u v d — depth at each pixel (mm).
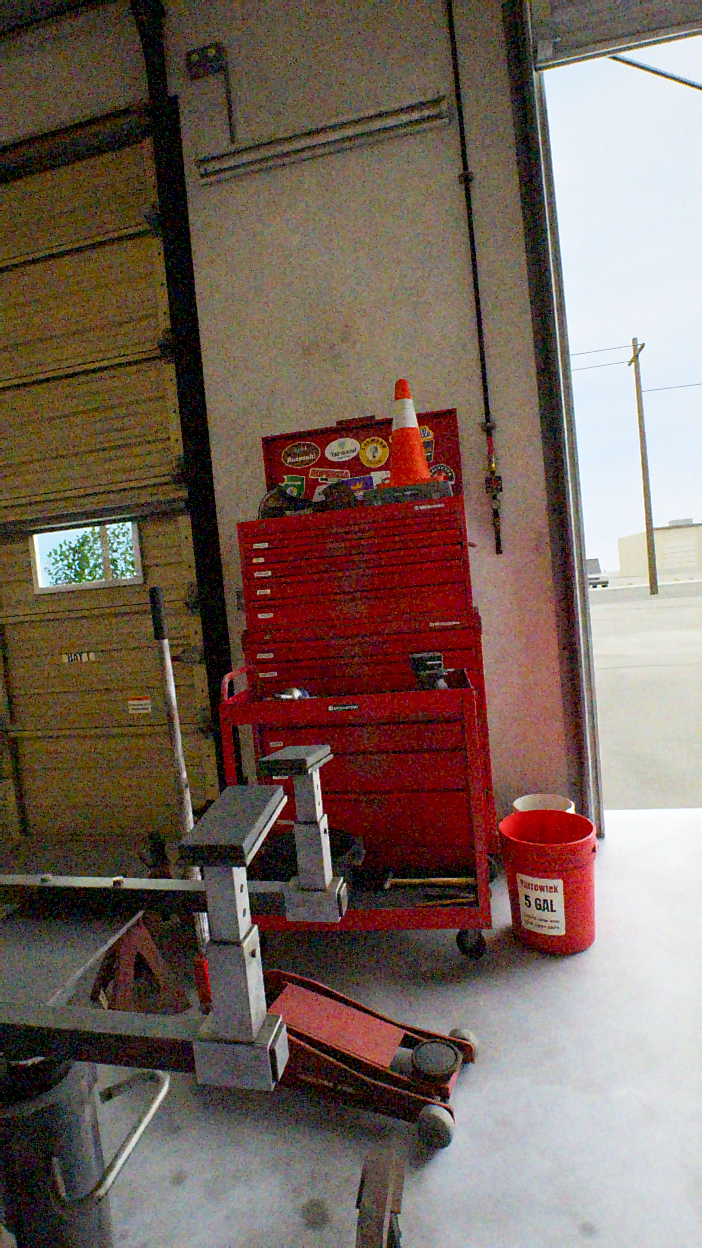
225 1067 523
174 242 2908
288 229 2856
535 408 2673
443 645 2319
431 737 2351
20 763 3334
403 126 2671
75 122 2988
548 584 2709
